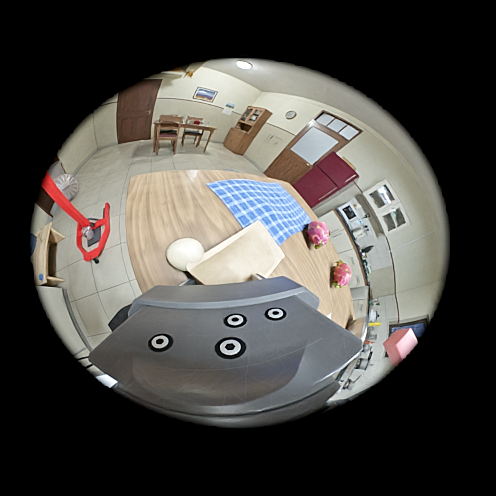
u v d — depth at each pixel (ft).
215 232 0.601
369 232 3.686
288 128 4.230
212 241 0.570
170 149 4.795
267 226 0.813
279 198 1.116
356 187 3.505
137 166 3.154
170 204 0.541
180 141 5.919
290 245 0.853
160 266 0.403
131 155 3.130
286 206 1.128
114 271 1.727
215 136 7.665
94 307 0.892
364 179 2.861
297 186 4.935
